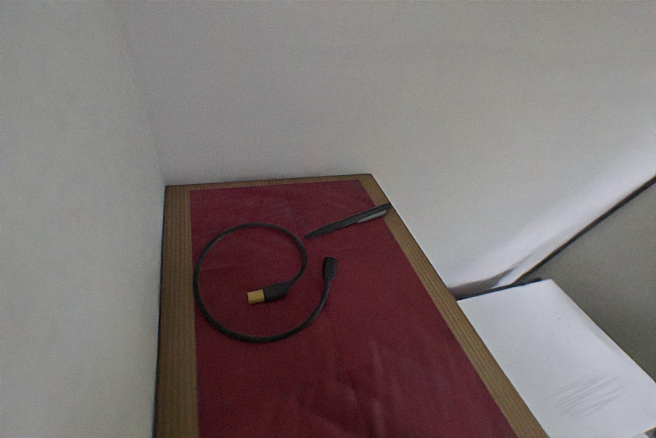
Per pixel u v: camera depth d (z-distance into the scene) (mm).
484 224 747
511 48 388
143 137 288
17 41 110
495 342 781
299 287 299
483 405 250
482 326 808
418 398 245
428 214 633
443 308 311
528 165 605
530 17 364
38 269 102
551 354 784
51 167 118
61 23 147
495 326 815
